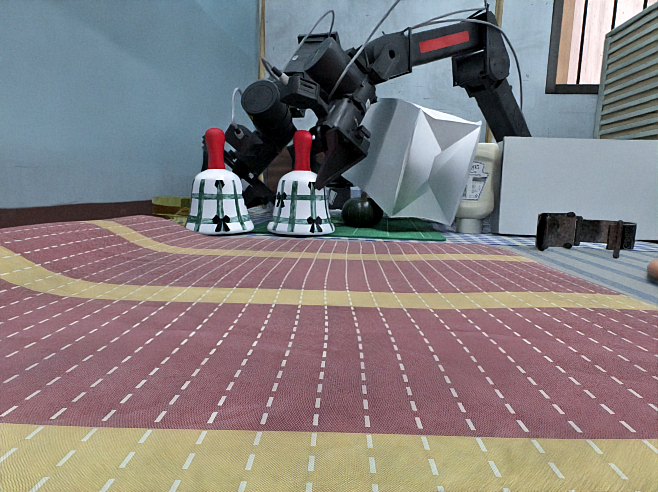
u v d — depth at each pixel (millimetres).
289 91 576
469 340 175
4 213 512
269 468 93
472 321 200
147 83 836
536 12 1500
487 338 178
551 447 103
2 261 242
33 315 192
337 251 412
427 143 601
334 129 556
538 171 640
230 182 572
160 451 97
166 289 248
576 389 132
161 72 891
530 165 640
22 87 532
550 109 1541
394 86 1575
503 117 817
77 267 279
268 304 221
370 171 718
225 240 475
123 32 747
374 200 682
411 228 713
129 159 782
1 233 278
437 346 168
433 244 474
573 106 1534
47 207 582
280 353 157
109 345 160
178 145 986
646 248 546
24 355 149
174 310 207
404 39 654
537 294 249
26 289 224
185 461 94
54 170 593
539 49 1516
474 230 676
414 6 1531
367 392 129
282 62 1597
